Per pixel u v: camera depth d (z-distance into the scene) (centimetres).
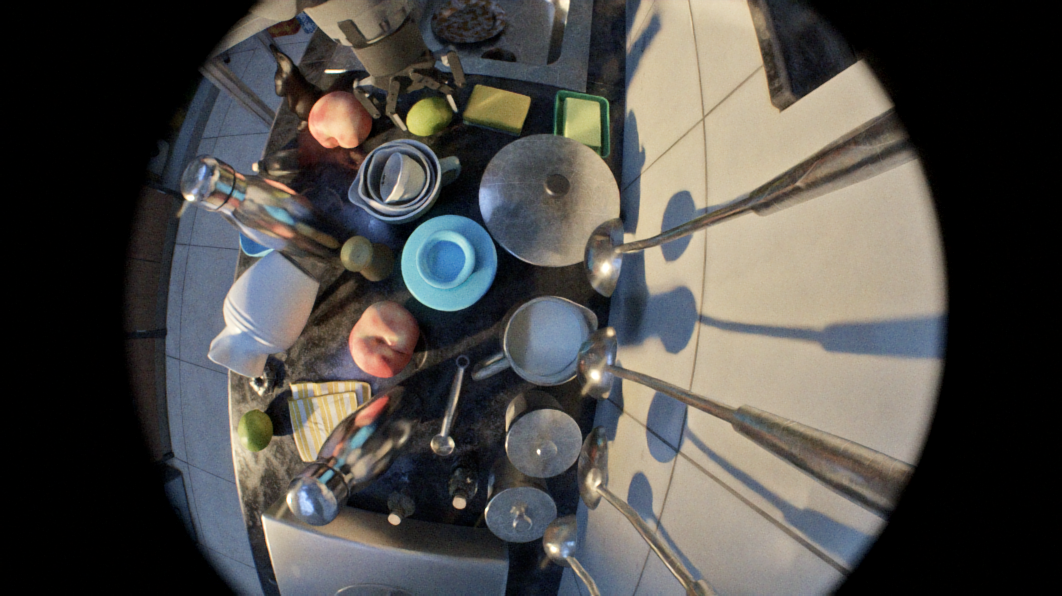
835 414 10.7
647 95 36.9
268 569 37.7
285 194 24.6
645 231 36.0
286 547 29.8
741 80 18.3
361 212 41.2
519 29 61.8
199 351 108.2
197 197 15.4
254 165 36.2
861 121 9.4
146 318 90.2
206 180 15.4
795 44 13.5
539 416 33.9
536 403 37.1
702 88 23.9
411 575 32.0
